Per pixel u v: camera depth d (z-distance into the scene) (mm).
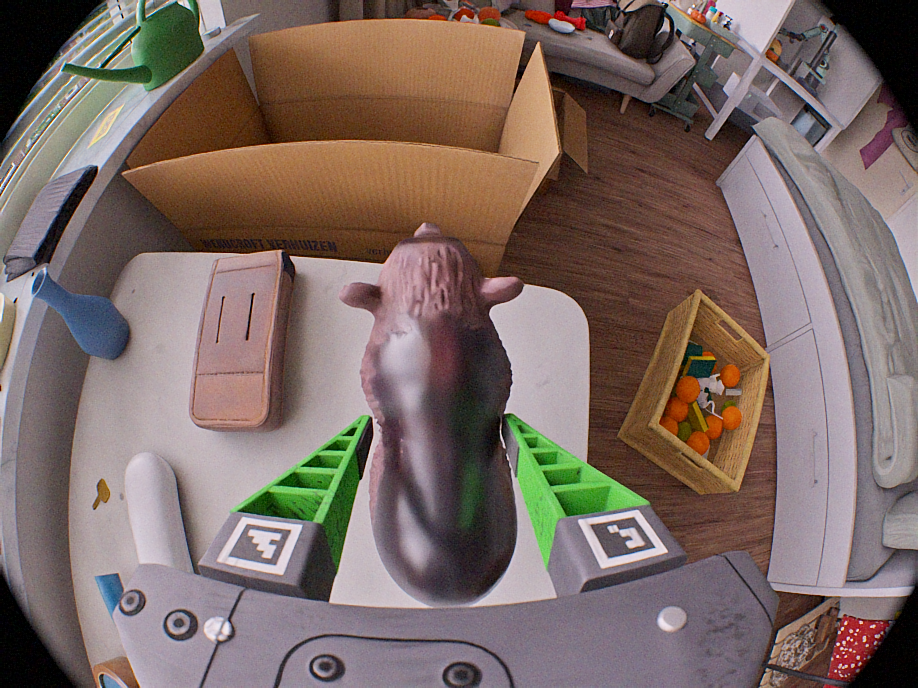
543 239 1264
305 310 328
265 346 272
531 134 387
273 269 295
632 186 1433
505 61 457
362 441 135
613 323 1184
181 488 260
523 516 289
